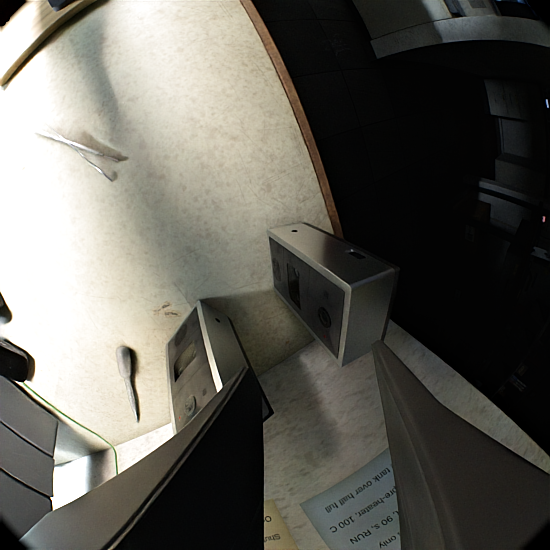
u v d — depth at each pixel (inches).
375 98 37.73
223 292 8.51
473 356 59.23
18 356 4.75
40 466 3.50
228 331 7.76
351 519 4.54
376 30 25.38
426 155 50.50
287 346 11.21
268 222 8.09
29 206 4.10
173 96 4.99
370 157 43.72
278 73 5.80
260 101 6.09
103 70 3.50
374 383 8.84
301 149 7.38
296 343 11.39
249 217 7.73
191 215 6.88
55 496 5.23
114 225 5.90
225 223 7.47
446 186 59.80
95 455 9.15
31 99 2.48
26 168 3.54
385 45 26.33
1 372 4.06
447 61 29.47
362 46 30.48
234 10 3.97
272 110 6.37
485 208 48.33
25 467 2.56
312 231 7.48
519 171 55.22
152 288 7.27
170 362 7.15
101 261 6.11
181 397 5.51
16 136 2.77
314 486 6.19
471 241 54.00
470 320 85.02
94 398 7.78
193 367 5.90
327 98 34.51
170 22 3.51
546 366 38.46
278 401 9.95
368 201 48.42
